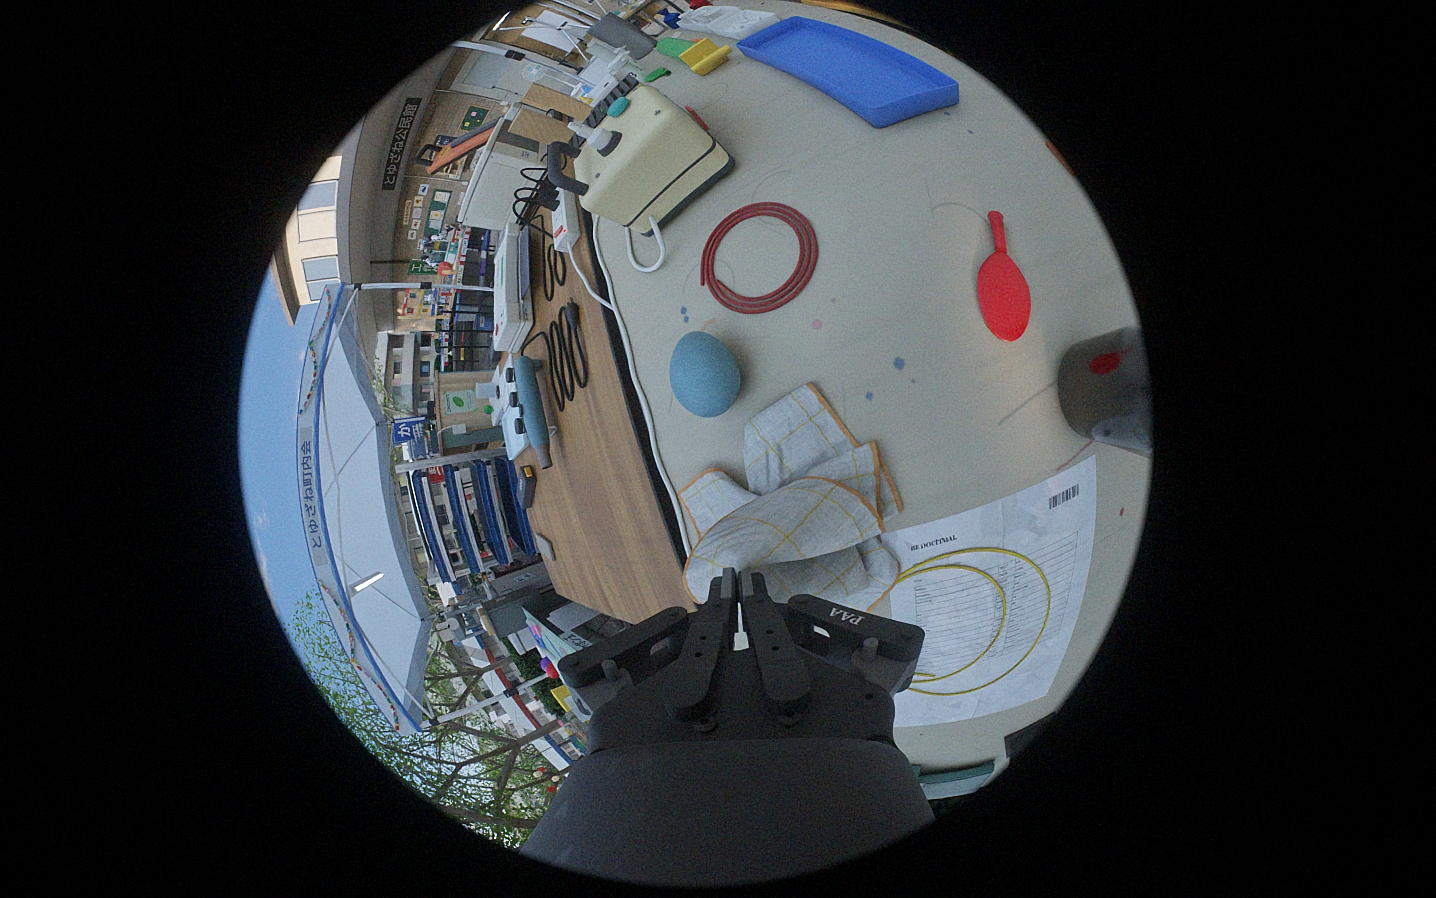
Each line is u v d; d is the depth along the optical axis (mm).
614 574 435
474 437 2248
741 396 252
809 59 109
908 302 154
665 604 361
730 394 219
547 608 1257
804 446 214
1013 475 114
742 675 63
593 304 381
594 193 199
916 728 134
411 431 3136
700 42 128
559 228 382
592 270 379
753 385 244
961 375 138
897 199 136
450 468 1081
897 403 172
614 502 398
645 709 52
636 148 162
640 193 216
